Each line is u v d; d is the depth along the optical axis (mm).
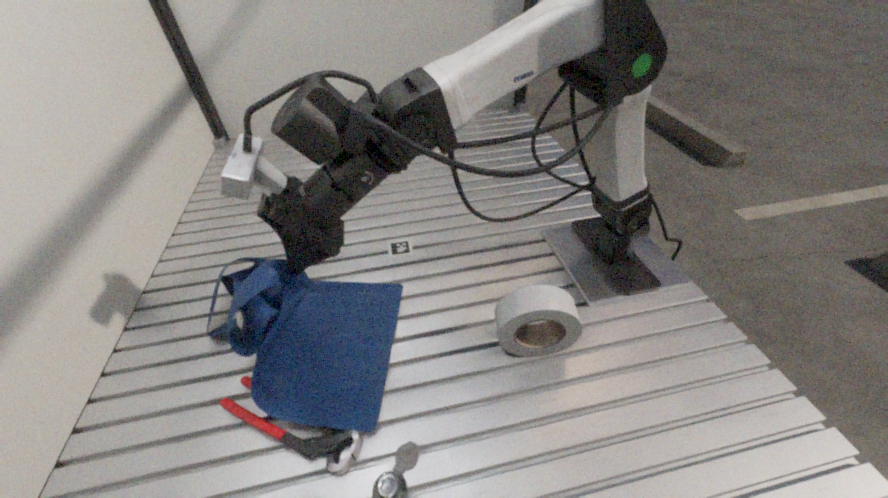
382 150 362
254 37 962
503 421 481
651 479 428
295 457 457
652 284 618
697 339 562
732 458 441
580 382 529
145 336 597
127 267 640
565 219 786
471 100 371
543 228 766
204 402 515
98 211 596
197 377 541
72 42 601
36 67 527
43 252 490
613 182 530
